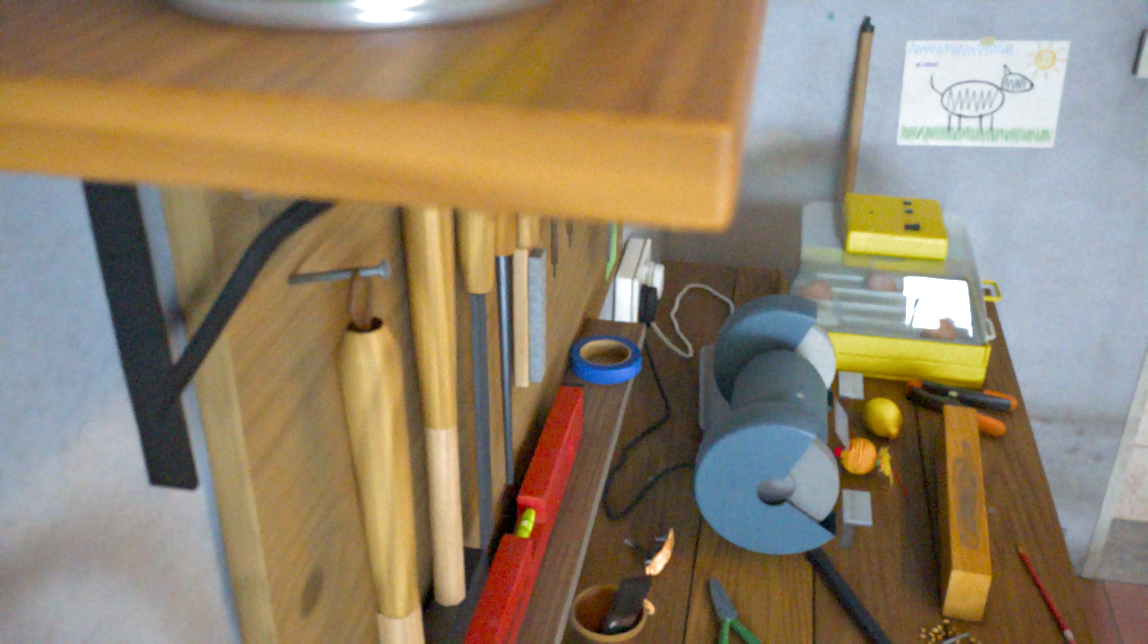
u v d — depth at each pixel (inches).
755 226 95.01
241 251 16.24
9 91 8.92
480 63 9.29
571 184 8.41
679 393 68.23
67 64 9.16
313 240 18.79
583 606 46.63
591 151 8.26
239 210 16.06
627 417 65.88
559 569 34.90
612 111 8.22
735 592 52.93
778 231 94.78
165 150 8.91
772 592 52.95
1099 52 83.47
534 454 36.75
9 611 13.22
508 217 28.50
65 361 13.83
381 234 22.08
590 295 49.99
